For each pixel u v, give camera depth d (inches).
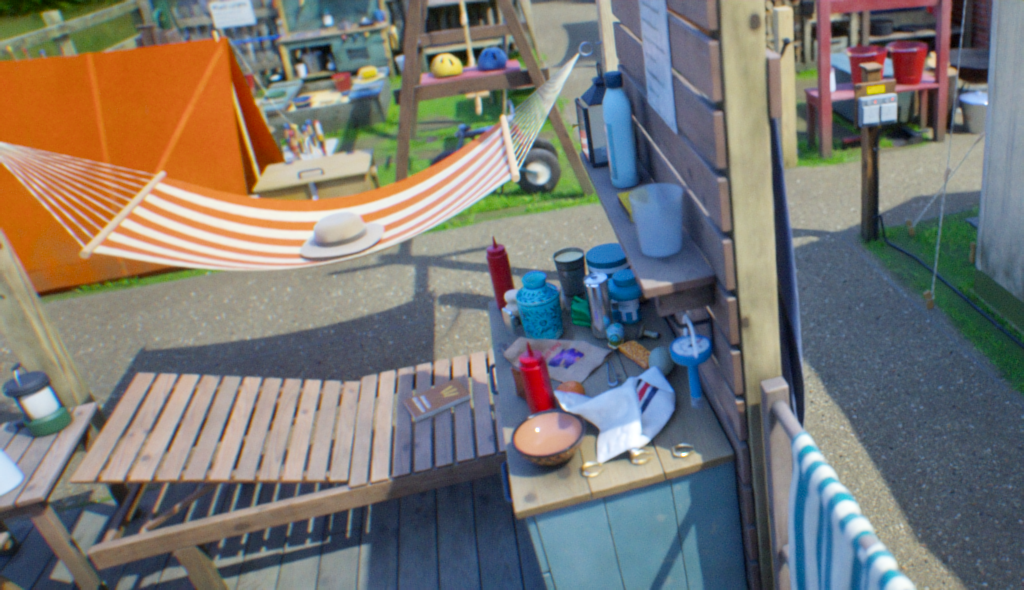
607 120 67.76
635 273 56.81
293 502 85.55
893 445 114.08
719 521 64.49
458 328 143.48
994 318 144.42
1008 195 135.67
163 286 158.49
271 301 152.53
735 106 48.93
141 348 136.29
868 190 168.77
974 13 329.04
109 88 161.30
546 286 74.78
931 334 140.35
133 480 77.98
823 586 51.86
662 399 65.36
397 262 167.92
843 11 204.31
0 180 152.61
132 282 159.56
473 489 105.33
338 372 130.29
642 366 71.86
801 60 305.48
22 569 89.85
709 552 65.48
